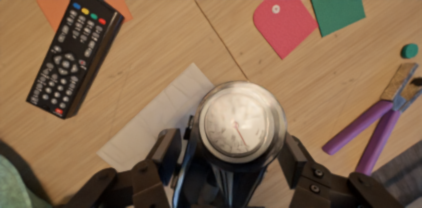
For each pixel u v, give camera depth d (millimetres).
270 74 240
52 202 249
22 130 227
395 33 244
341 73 248
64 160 239
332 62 244
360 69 250
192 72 230
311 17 227
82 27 191
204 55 228
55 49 192
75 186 247
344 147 272
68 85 201
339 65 246
